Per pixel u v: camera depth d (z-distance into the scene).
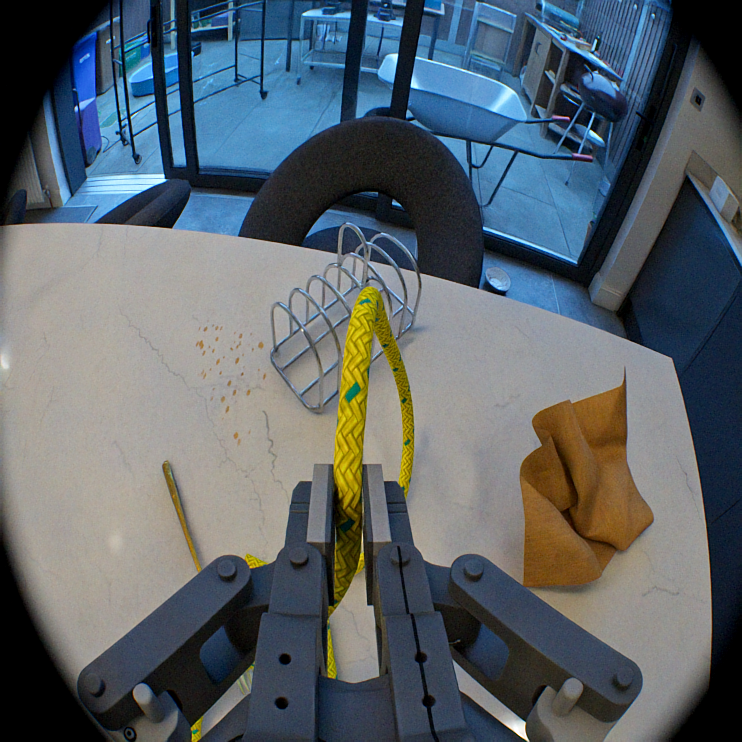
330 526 0.104
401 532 0.109
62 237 0.422
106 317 0.364
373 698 0.061
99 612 0.216
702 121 1.075
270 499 0.306
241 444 0.325
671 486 0.368
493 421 0.378
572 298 1.978
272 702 0.052
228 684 0.076
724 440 1.001
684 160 1.262
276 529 0.294
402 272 0.462
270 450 0.328
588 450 0.326
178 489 0.292
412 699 0.055
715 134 1.079
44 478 0.254
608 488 0.329
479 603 0.081
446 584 0.092
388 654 0.065
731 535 0.847
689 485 0.372
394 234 1.973
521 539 0.320
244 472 0.313
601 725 0.053
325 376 0.374
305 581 0.085
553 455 0.295
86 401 0.309
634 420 0.409
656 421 0.415
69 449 0.278
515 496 0.340
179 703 0.061
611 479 0.331
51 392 0.301
